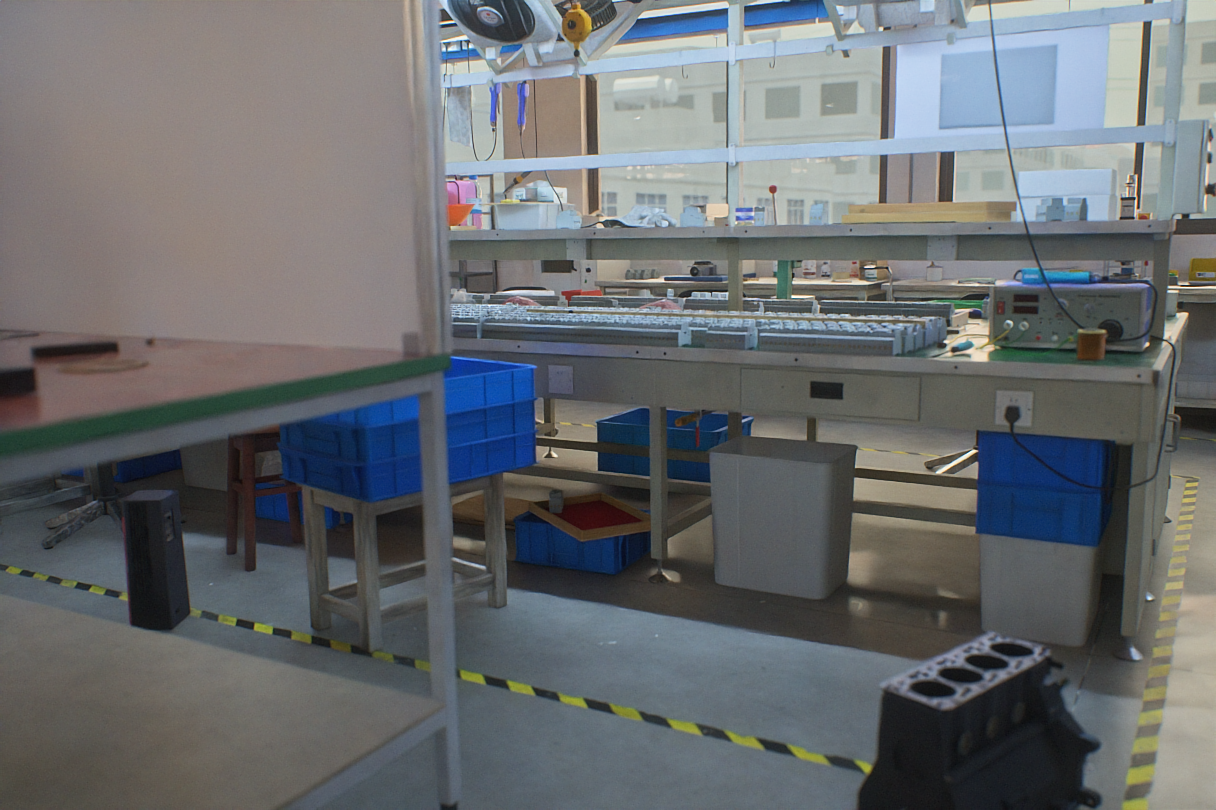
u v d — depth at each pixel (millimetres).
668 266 7616
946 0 3431
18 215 2504
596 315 3503
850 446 3378
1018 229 3120
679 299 4267
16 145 2469
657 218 3770
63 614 2538
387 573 3204
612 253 3993
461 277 7935
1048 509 2802
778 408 3014
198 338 2274
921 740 1861
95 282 2408
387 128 1952
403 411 2748
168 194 2252
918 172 6689
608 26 4152
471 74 4161
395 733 1911
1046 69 3187
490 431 2968
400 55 1914
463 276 7949
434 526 1982
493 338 3488
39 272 2498
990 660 2052
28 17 2382
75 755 1849
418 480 2805
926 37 3333
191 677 2166
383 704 2028
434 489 1969
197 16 2137
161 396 1490
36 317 2529
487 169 4191
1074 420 2645
